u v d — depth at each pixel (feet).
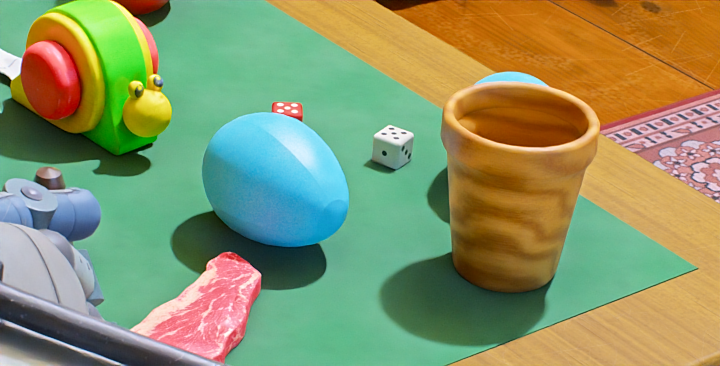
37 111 3.492
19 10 3.959
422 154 3.558
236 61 3.826
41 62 3.436
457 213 3.156
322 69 3.821
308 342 3.024
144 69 3.472
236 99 3.690
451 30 9.998
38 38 3.503
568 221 3.164
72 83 3.428
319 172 3.149
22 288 1.792
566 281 3.225
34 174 3.401
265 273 3.183
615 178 3.537
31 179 3.386
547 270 3.186
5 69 3.708
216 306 3.023
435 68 3.864
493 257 3.147
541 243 3.138
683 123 9.260
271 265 3.205
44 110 3.475
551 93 3.207
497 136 3.237
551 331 3.100
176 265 3.184
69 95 3.431
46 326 1.280
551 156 3.036
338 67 3.834
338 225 3.172
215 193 3.192
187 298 3.046
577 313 3.145
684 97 9.541
